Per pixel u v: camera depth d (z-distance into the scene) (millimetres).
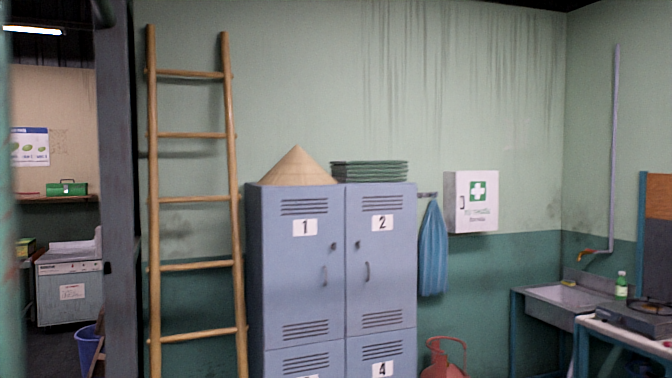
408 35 2607
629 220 2647
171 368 2237
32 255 4199
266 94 2332
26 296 4672
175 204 2203
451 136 2748
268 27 2318
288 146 2388
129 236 1633
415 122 2654
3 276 423
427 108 2677
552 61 2995
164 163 2175
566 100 3032
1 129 419
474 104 2795
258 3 2294
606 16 2753
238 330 2029
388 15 2555
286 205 1946
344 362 2084
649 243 2523
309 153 2432
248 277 2270
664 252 2450
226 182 2284
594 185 2852
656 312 2174
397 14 2574
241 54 2277
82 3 4771
